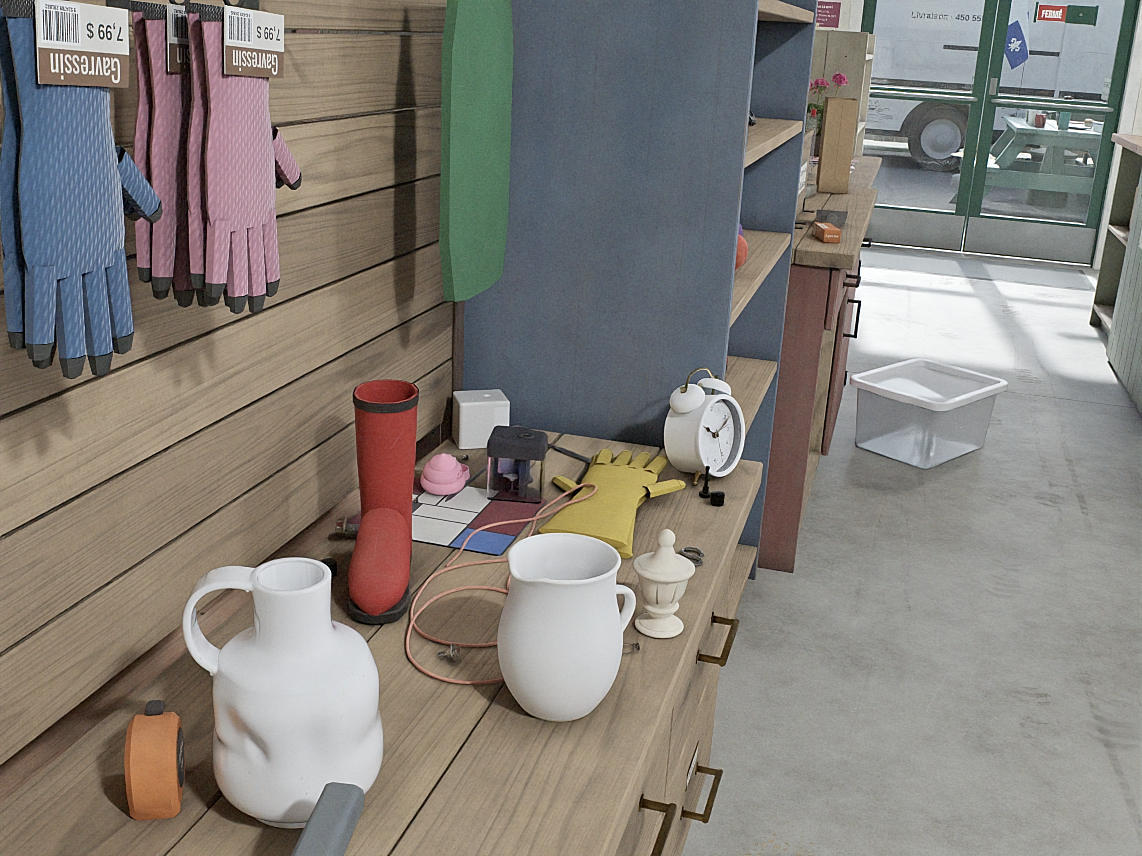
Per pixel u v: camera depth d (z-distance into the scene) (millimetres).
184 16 872
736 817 1904
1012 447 3754
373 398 1292
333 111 1282
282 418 1268
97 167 733
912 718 2209
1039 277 6613
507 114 1460
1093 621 2618
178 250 922
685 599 1277
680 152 1621
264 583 870
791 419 2676
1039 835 1886
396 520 1253
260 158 918
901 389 3623
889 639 2502
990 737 2156
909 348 4921
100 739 977
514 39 1640
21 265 707
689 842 1839
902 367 3799
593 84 1627
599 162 1659
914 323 5370
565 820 908
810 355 2617
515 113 1673
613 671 1029
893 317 5467
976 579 2804
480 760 978
